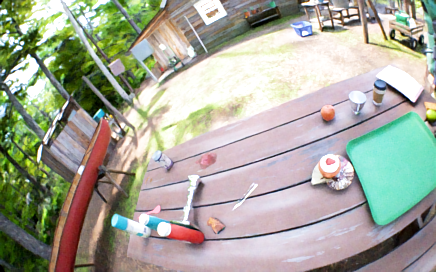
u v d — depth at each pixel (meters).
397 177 0.262
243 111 2.121
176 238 0.417
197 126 2.459
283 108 0.734
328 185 0.411
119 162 3.304
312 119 0.603
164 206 0.702
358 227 0.273
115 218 0.514
